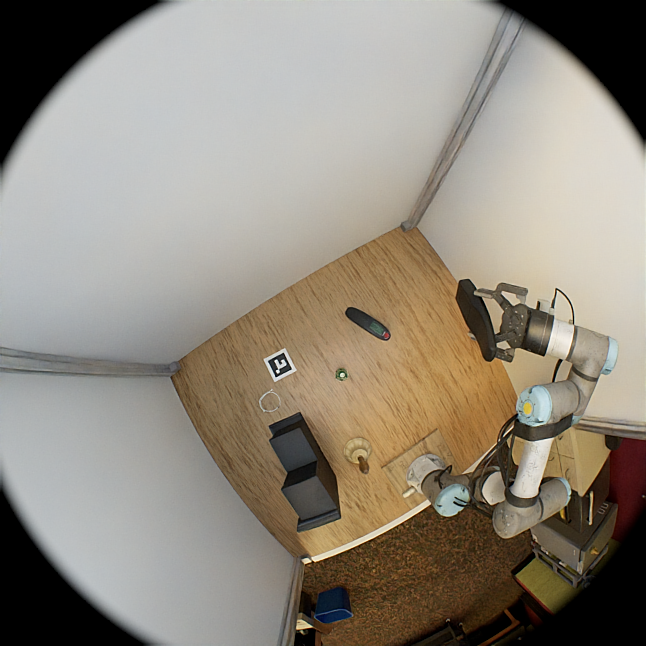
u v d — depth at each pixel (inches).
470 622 36.40
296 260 23.11
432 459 23.55
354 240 26.39
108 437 11.93
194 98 4.87
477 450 24.68
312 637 29.58
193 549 11.72
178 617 4.74
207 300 19.42
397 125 11.50
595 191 6.43
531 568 36.91
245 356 26.79
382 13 3.36
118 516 8.09
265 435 25.29
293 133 9.23
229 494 22.37
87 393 11.90
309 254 23.52
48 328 7.36
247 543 17.95
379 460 24.79
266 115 7.45
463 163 16.12
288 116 8.06
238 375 26.42
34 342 6.71
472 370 26.48
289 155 10.60
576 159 6.44
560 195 9.39
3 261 2.65
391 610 43.62
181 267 13.53
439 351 26.90
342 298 27.92
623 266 6.63
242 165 9.57
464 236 22.41
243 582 12.47
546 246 13.13
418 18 3.55
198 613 6.18
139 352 18.34
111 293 10.38
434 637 31.69
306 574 48.75
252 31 3.21
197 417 25.48
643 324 5.88
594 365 7.86
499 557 46.60
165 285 13.83
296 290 28.08
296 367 26.62
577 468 24.10
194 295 17.39
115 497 9.02
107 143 3.99
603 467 24.01
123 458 12.23
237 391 26.11
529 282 16.90
